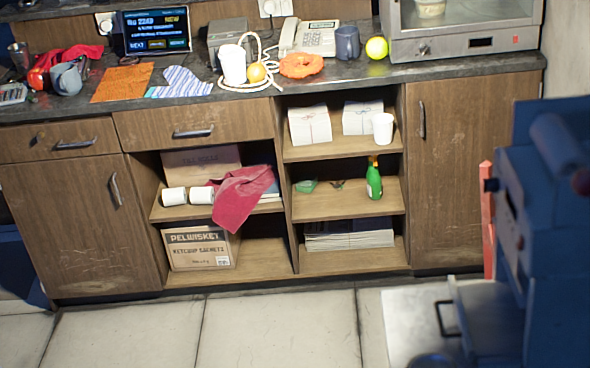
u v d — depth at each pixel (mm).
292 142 2541
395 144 2447
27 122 2350
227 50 2266
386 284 2762
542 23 2218
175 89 2305
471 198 2492
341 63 2347
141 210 2552
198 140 2364
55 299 2829
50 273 2697
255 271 2764
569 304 1134
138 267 2678
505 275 1401
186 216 2593
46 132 2349
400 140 2466
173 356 2563
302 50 2411
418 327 1383
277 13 2626
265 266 2783
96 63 2597
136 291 2747
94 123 2329
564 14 2003
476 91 2257
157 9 2470
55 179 2454
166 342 2628
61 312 2838
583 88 1905
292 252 2660
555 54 2117
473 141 2361
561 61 2068
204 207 2626
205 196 2599
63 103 2328
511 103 2281
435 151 2384
